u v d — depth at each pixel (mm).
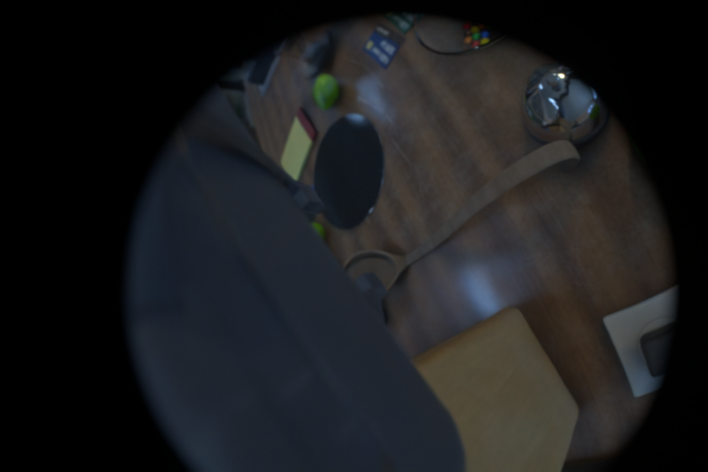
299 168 525
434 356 159
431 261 335
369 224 409
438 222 317
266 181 76
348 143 400
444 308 334
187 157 52
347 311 69
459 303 316
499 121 241
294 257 64
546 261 238
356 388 53
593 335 218
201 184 52
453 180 292
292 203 81
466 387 156
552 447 174
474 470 125
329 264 77
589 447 229
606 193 191
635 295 189
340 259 485
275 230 64
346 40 370
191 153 52
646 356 163
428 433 64
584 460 233
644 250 178
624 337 190
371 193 387
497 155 251
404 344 401
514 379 192
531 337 247
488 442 142
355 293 79
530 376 209
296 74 496
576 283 222
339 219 451
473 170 272
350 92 386
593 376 222
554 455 170
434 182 310
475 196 229
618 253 193
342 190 431
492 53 226
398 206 359
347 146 403
